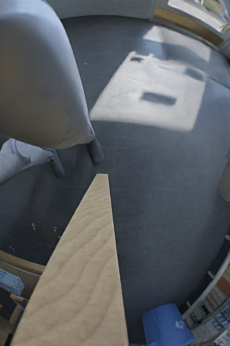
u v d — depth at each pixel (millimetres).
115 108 675
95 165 706
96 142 653
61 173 681
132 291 846
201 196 761
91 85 651
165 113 688
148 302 893
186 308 875
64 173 692
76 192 718
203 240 814
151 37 605
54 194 714
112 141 696
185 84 667
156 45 619
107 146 697
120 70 645
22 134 94
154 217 758
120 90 662
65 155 692
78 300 50
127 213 746
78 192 719
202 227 795
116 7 439
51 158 610
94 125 681
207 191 760
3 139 656
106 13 525
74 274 73
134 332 1087
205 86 671
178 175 734
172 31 583
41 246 752
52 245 753
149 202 744
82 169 705
